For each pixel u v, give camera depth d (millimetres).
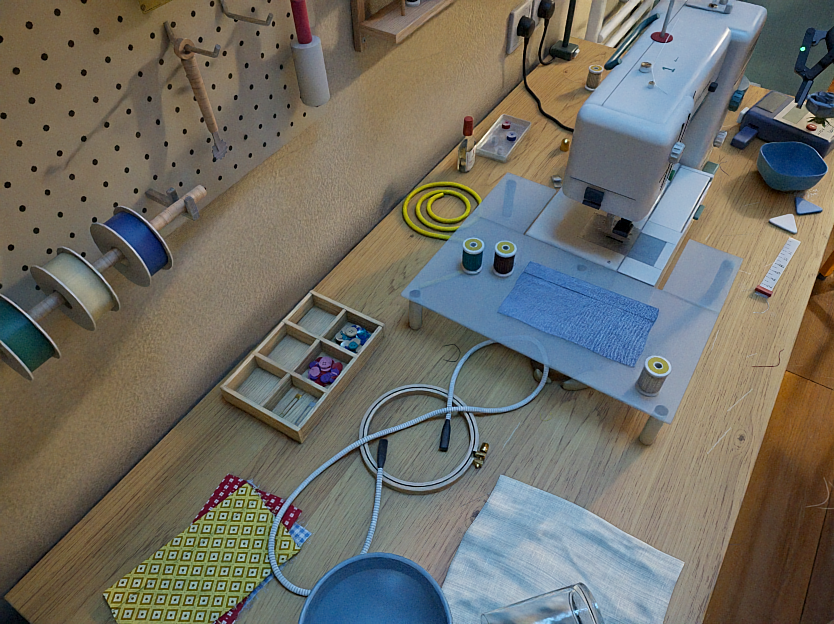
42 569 713
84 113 545
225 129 692
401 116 1038
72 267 525
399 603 668
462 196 1110
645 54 841
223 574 699
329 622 650
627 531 731
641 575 697
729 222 1068
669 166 809
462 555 715
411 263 1016
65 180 555
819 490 1556
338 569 627
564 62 1417
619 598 682
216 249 788
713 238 1044
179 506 758
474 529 732
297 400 845
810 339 1856
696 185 1015
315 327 927
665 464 784
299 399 847
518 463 788
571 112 1288
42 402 657
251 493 758
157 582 694
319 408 814
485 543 723
